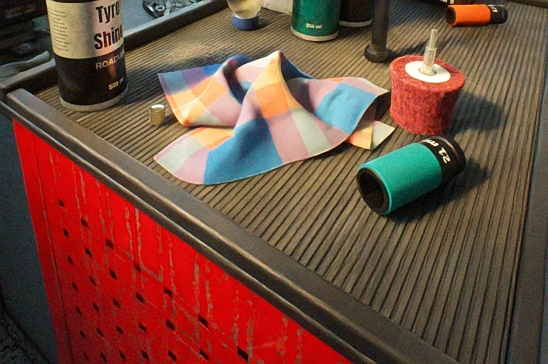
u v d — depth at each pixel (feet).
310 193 1.085
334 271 0.888
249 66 1.482
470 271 0.896
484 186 1.123
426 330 0.787
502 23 2.143
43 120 1.277
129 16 3.270
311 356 0.866
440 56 1.820
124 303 1.328
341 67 1.707
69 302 1.618
